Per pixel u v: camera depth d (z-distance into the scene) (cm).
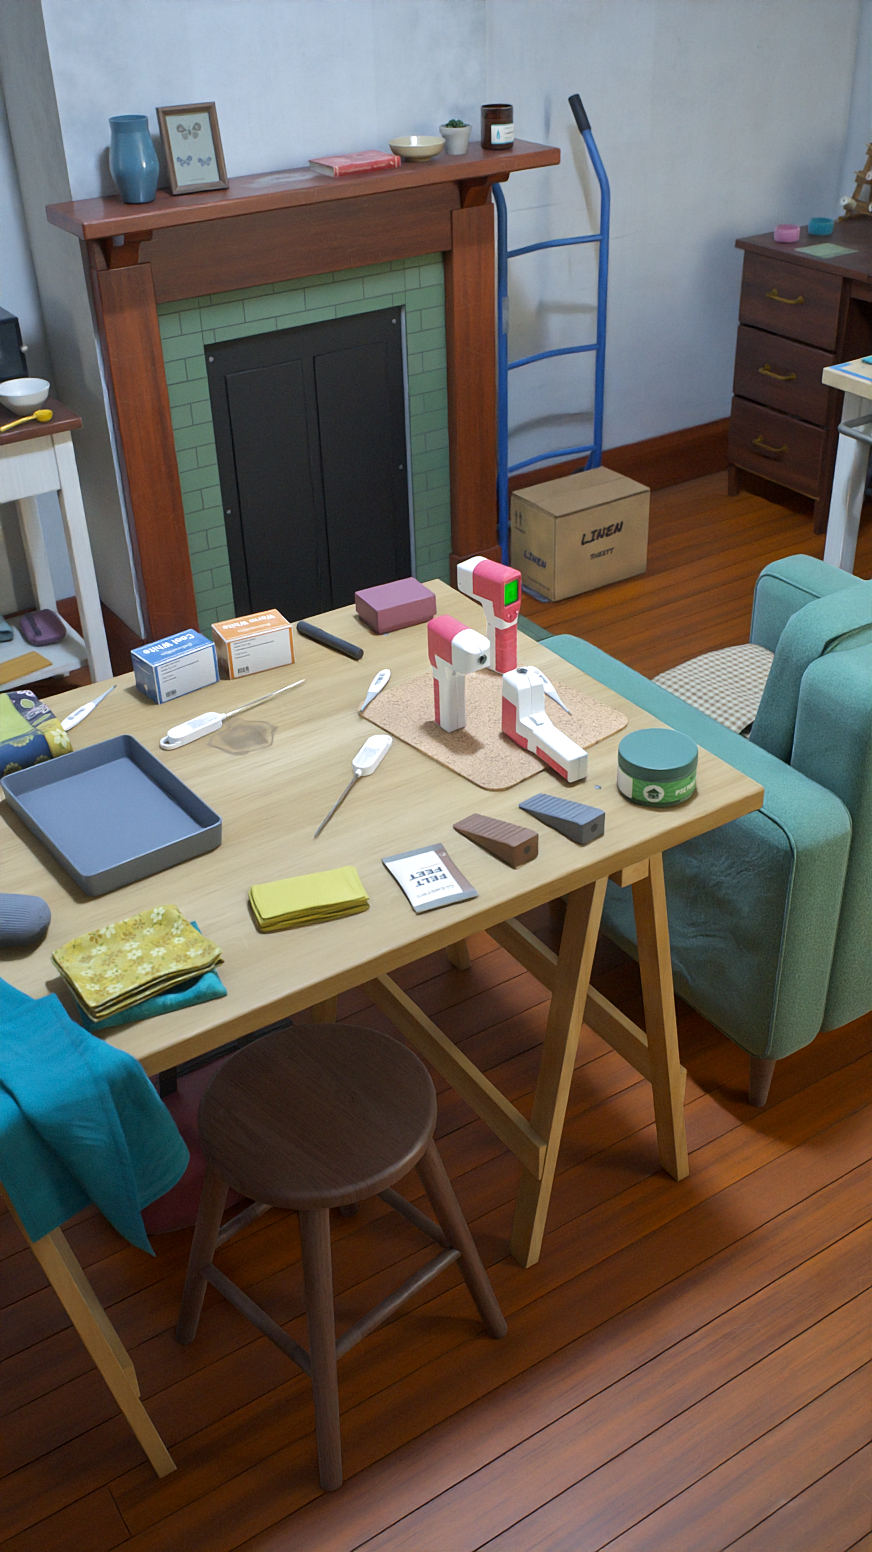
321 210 314.1
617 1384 193.9
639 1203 219.3
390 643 214.6
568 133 381.0
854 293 382.9
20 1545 177.9
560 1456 185.6
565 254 397.7
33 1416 192.4
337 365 338.6
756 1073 230.7
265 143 304.8
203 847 170.8
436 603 225.3
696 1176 223.4
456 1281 208.5
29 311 325.4
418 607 217.6
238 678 206.9
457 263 338.0
